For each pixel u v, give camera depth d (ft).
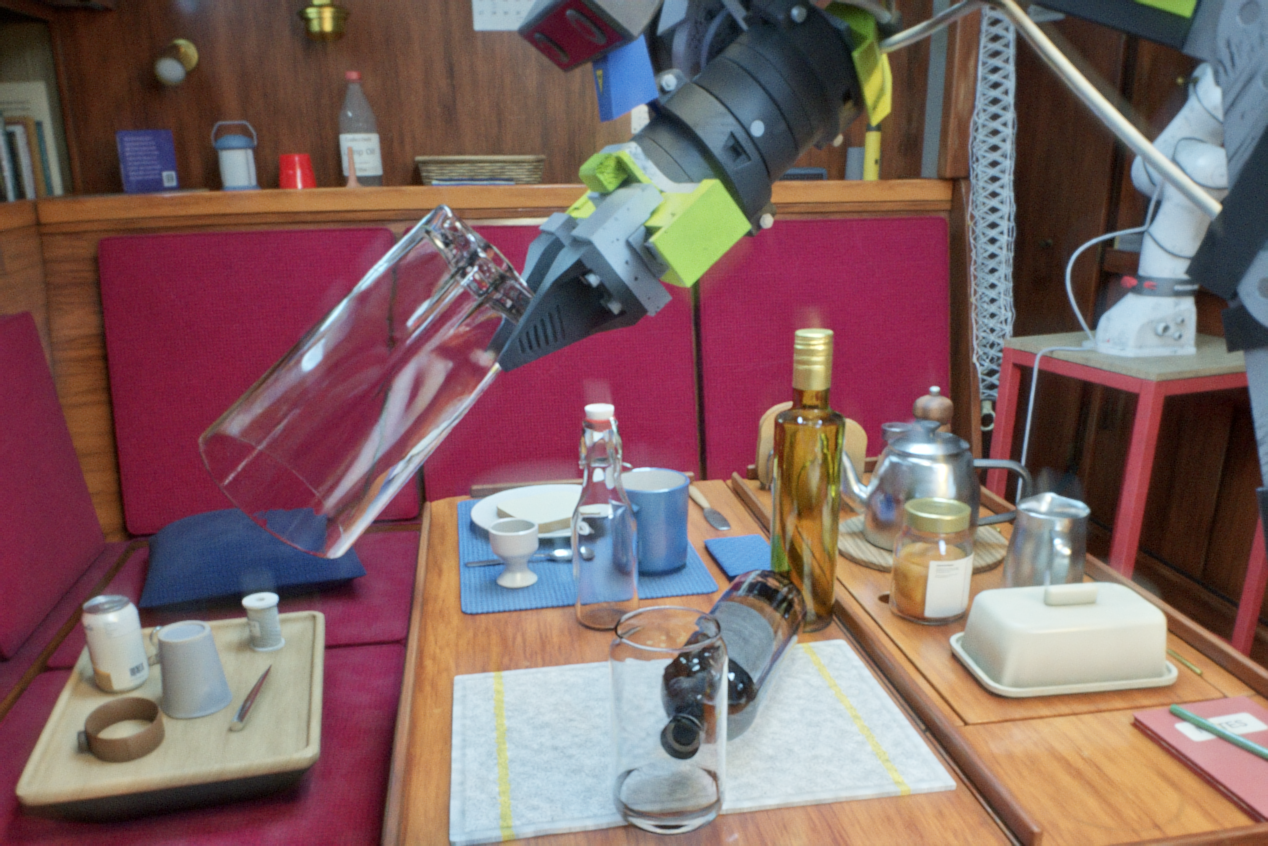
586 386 7.033
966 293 7.376
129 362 6.568
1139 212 8.874
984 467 3.607
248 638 4.831
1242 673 2.797
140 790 3.677
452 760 2.462
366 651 5.252
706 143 1.412
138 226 6.629
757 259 7.140
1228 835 2.087
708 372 7.211
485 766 2.435
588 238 1.346
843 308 7.266
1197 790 2.338
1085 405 9.581
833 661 2.912
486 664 2.952
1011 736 2.562
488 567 3.621
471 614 3.270
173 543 5.705
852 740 2.522
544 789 2.343
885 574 3.545
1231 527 7.912
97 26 7.019
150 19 7.066
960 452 3.546
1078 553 3.173
